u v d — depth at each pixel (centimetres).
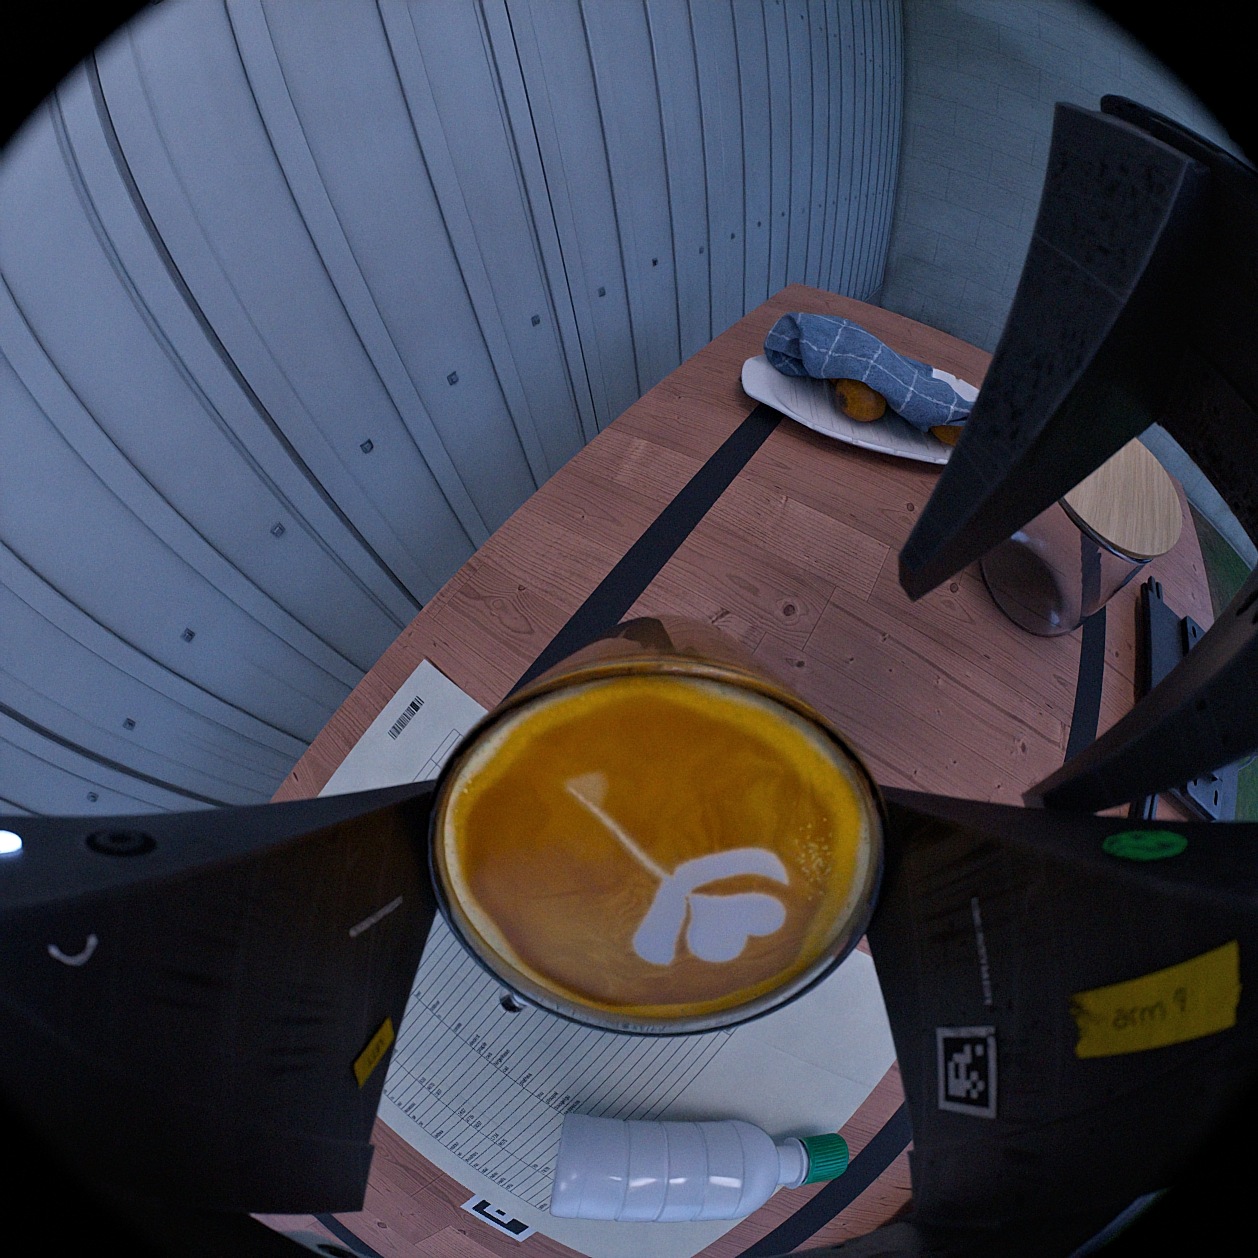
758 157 63.6
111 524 24.7
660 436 41.7
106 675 28.6
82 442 18.3
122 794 32.8
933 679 27.2
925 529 6.2
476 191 36.1
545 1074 18.4
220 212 17.8
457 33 17.2
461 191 34.8
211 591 38.1
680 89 40.2
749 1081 17.0
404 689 31.8
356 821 5.2
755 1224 10.5
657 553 34.8
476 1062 18.8
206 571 36.1
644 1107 16.8
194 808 43.6
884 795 7.0
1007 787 22.7
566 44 25.1
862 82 63.4
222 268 21.9
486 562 36.6
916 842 5.5
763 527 34.9
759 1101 16.2
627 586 33.7
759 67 43.2
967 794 23.1
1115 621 26.1
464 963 22.2
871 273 163.2
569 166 41.4
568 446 76.9
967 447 5.3
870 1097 14.8
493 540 37.7
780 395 41.1
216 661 41.7
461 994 21.2
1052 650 26.4
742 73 42.3
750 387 40.0
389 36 13.4
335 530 48.6
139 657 31.6
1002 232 114.7
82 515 21.3
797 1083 16.4
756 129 57.0
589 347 66.8
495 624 33.6
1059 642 26.5
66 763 24.2
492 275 45.9
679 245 65.7
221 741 45.9
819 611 30.8
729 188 65.0
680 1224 11.2
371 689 32.2
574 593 34.0
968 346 48.3
